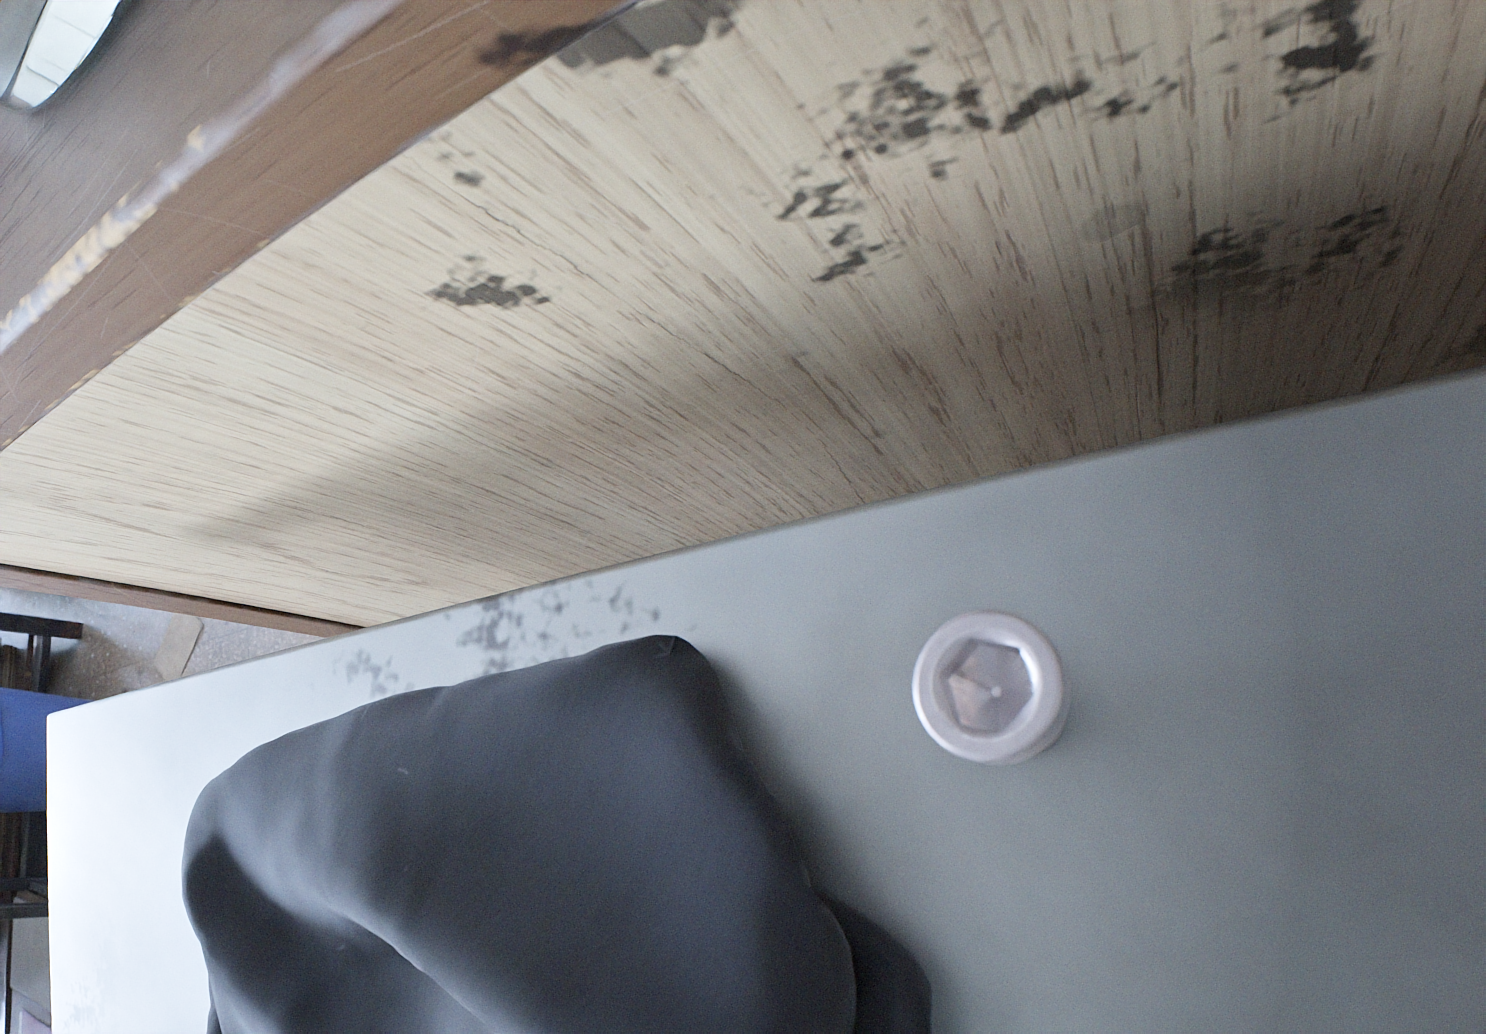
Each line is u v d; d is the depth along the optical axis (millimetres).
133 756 322
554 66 113
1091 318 155
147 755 316
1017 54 95
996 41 94
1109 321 155
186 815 297
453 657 216
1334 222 108
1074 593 115
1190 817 101
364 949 222
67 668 2248
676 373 203
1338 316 133
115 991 327
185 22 135
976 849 127
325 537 329
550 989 153
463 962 168
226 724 282
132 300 174
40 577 362
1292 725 90
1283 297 132
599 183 138
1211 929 98
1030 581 120
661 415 226
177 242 156
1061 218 127
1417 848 77
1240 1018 94
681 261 158
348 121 125
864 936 129
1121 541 109
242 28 122
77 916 349
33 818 2162
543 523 312
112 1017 328
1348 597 84
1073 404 194
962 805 129
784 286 163
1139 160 108
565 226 151
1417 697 78
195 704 295
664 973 143
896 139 117
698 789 147
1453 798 74
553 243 156
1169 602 104
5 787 1787
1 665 2191
